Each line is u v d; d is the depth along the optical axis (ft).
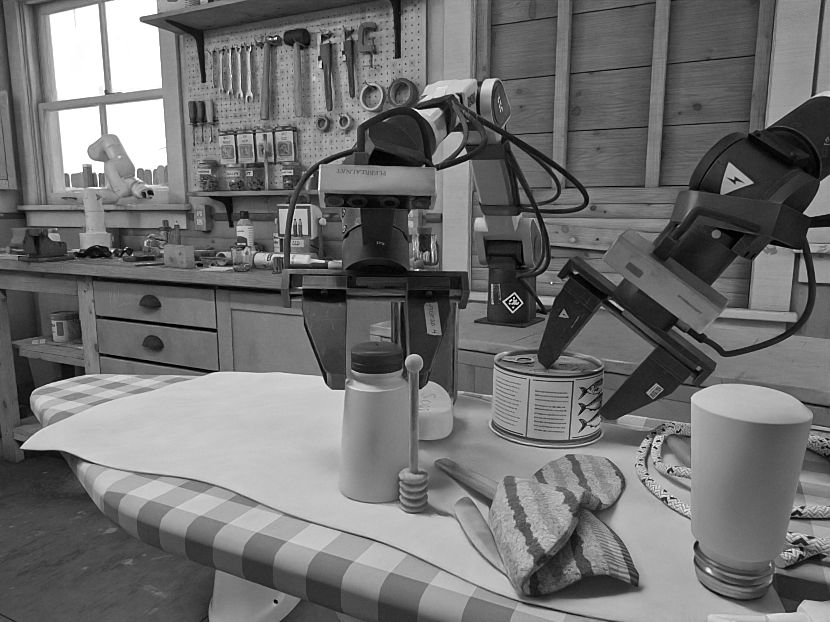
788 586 1.121
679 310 1.460
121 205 9.619
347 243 1.651
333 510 1.394
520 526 1.159
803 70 5.498
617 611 1.042
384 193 1.515
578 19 6.537
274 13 7.724
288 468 1.626
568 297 1.793
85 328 7.615
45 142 10.655
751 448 0.992
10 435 8.731
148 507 1.428
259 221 8.631
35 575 6.066
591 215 6.581
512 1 6.819
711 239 1.536
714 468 1.038
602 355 2.551
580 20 6.530
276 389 2.353
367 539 1.280
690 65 6.129
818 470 1.626
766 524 1.018
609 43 6.435
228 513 1.390
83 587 5.873
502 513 1.228
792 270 5.764
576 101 6.669
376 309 6.420
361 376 1.426
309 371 6.147
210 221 9.012
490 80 2.407
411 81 7.203
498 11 6.904
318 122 7.781
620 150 6.541
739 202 1.484
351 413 1.437
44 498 7.694
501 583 1.121
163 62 8.914
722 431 1.014
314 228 7.495
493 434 1.878
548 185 6.939
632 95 6.409
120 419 2.010
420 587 1.117
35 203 10.747
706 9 5.996
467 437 1.853
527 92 6.892
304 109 8.019
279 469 1.619
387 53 7.289
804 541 1.191
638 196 6.340
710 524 1.062
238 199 8.744
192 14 7.766
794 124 1.514
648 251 1.482
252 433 1.885
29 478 8.274
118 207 9.654
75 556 6.401
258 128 8.030
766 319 5.834
